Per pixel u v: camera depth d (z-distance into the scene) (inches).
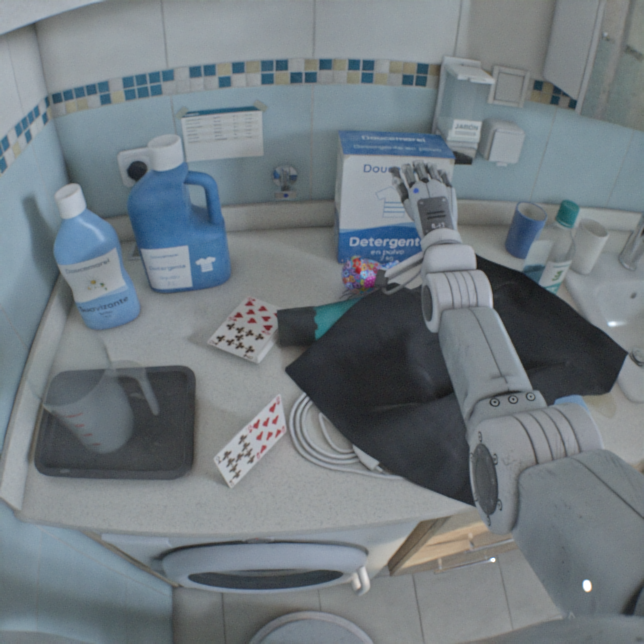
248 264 33.36
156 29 23.19
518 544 8.79
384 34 25.54
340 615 45.31
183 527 20.08
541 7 23.53
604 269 34.24
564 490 7.38
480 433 10.88
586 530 6.10
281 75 27.23
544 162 34.04
